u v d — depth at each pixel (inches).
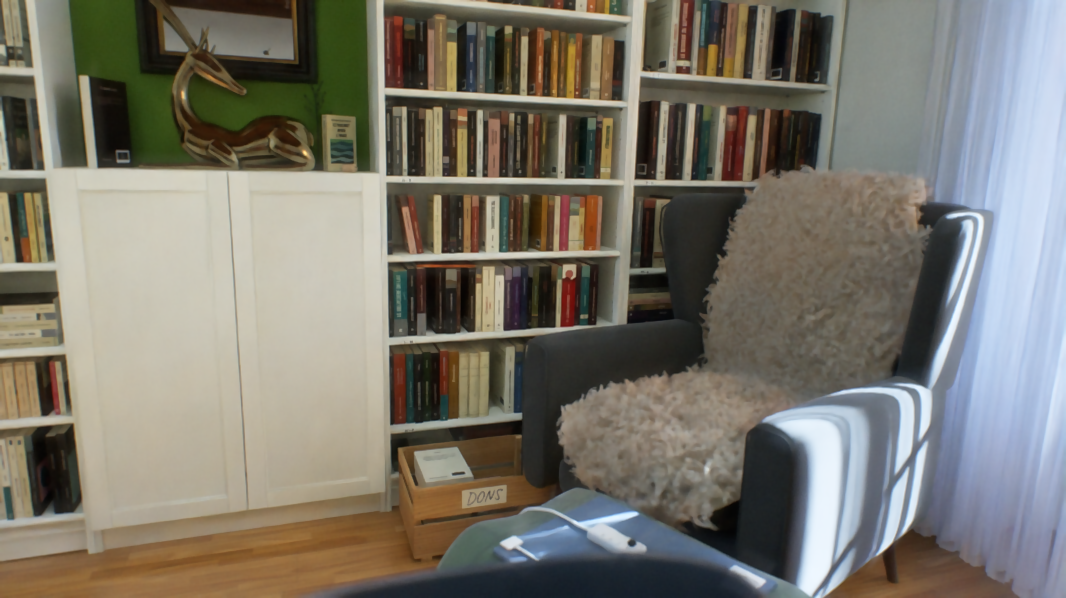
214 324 73.07
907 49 84.00
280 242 73.78
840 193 73.09
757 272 78.74
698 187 102.07
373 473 82.02
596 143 85.52
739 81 89.16
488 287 84.15
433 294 84.01
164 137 78.36
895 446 58.86
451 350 84.99
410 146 77.91
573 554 21.35
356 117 84.75
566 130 84.07
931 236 59.00
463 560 49.24
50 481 75.62
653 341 78.74
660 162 88.73
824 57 93.67
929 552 78.34
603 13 82.23
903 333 64.92
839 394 56.06
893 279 67.40
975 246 60.01
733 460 55.20
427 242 90.29
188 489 75.61
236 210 71.49
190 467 75.23
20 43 64.33
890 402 57.44
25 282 76.31
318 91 82.75
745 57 90.18
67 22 72.28
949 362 63.57
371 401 80.22
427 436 95.58
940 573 74.32
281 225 73.48
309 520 81.84
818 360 72.25
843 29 93.57
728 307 81.90
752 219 80.88
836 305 71.01
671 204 82.08
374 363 79.46
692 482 55.91
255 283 73.61
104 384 70.83
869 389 58.00
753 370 77.58
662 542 49.43
